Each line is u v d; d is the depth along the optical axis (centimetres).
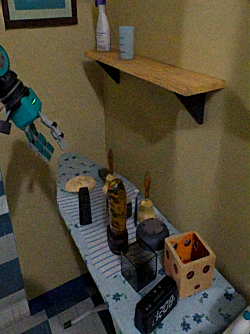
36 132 74.1
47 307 183.7
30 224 158.6
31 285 172.8
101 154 167.5
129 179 146.6
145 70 91.0
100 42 123.1
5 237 239.3
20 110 65.2
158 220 96.7
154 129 116.1
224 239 91.7
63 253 177.3
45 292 180.0
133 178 142.2
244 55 71.9
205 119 88.7
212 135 87.4
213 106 84.7
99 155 167.0
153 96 112.1
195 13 83.9
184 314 73.5
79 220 102.3
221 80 78.2
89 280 195.2
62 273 182.3
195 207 101.9
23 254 162.7
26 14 122.8
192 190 101.6
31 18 124.3
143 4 106.1
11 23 120.0
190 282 75.3
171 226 101.8
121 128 143.3
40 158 148.8
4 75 61.7
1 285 199.0
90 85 149.6
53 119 145.4
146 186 100.1
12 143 138.8
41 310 181.9
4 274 206.9
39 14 125.4
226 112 80.7
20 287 197.3
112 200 83.4
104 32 120.5
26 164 145.9
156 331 69.9
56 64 137.1
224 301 76.4
